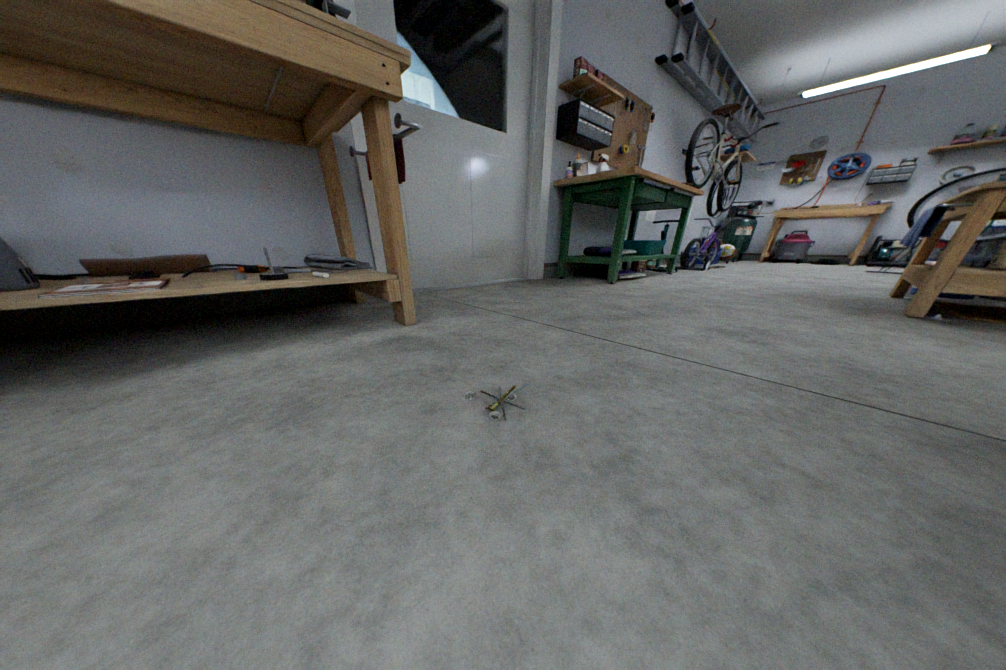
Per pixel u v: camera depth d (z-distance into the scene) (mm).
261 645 200
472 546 266
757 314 1137
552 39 1613
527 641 203
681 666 191
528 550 262
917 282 1171
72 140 783
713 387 560
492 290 1681
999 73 2908
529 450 389
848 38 2759
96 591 231
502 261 2053
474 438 412
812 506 307
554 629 209
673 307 1255
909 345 796
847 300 1424
